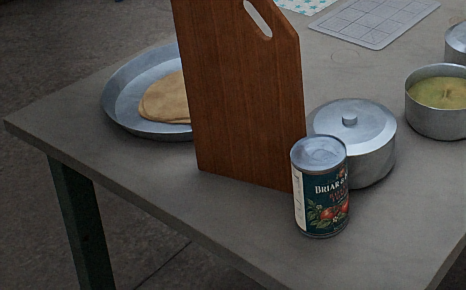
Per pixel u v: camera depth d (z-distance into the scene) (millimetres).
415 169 876
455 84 982
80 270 1143
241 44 762
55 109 1025
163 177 875
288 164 816
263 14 730
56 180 1064
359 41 1194
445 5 1333
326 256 748
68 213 1085
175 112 990
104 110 969
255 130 813
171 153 919
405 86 958
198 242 798
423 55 1149
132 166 897
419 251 752
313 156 752
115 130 971
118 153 923
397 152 909
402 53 1157
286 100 772
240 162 847
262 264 741
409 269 730
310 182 734
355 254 749
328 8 1329
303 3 1350
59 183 1061
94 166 901
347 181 770
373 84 1066
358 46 1182
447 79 999
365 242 765
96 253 1133
